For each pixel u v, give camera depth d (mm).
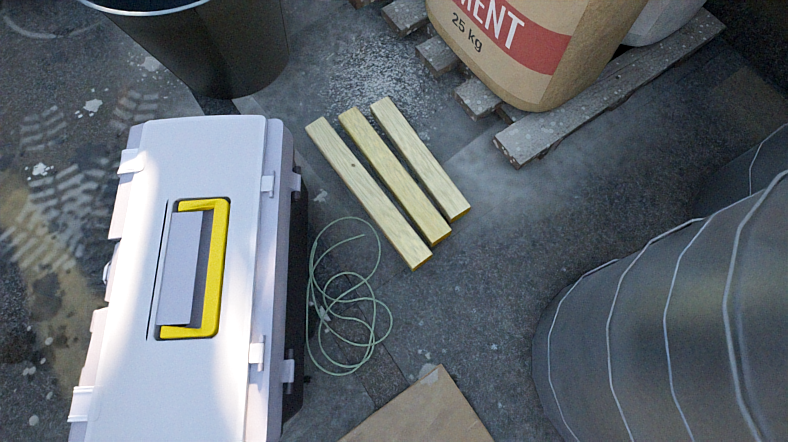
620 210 671
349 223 664
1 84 761
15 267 641
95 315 431
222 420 390
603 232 658
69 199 681
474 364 591
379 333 606
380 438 550
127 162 489
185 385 399
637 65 712
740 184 571
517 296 624
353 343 596
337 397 577
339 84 757
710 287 253
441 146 712
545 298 622
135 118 734
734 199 576
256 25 616
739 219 265
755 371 208
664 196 679
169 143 492
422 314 615
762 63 755
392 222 636
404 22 746
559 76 568
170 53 602
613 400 357
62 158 707
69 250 651
